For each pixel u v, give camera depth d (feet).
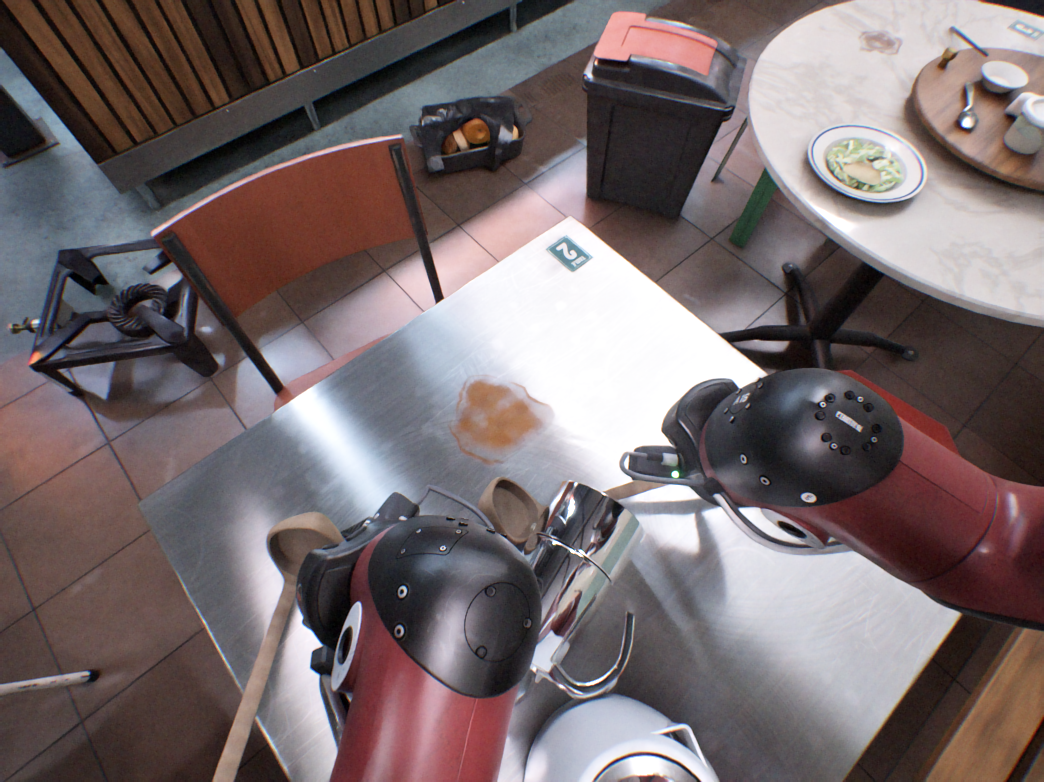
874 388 3.553
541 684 1.896
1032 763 2.618
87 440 4.956
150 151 5.619
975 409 5.127
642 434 2.334
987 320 5.599
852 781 3.790
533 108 7.134
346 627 1.059
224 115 5.864
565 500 1.882
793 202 3.044
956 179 3.058
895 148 3.096
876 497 1.044
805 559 2.095
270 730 1.830
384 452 2.293
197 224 2.622
